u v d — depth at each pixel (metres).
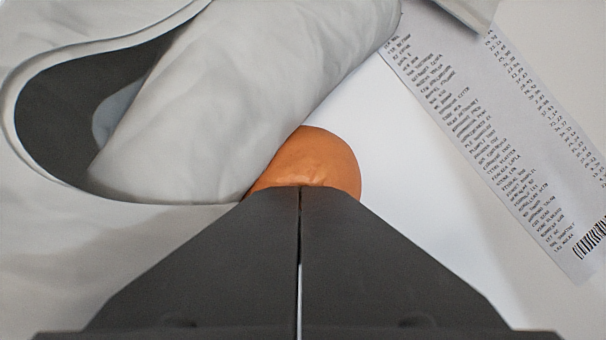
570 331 0.186
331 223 0.086
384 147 0.177
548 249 0.184
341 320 0.053
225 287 0.061
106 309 0.056
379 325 0.052
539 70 0.183
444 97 0.178
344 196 0.104
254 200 0.101
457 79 0.179
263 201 0.100
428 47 0.178
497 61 0.180
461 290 0.060
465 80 0.179
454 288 0.061
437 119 0.178
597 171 0.185
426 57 0.178
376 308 0.055
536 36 0.182
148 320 0.053
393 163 0.178
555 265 0.185
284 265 0.067
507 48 0.180
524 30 0.182
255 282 0.062
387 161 0.178
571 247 0.185
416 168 0.179
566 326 0.186
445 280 0.063
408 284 0.062
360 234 0.080
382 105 0.177
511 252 0.183
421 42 0.177
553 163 0.183
